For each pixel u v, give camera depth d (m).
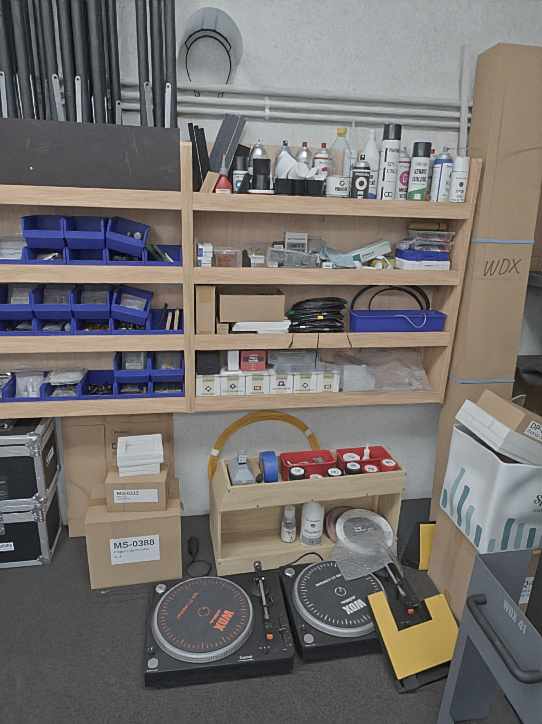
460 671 1.310
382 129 1.832
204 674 1.443
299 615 1.612
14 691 1.425
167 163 1.567
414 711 1.414
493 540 1.553
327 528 2.026
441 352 2.010
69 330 1.744
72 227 1.687
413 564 1.954
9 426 1.793
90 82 1.560
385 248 1.899
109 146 1.523
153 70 1.547
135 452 1.751
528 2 1.776
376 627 1.541
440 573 1.835
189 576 1.875
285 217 1.865
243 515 2.033
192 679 1.443
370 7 1.694
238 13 1.633
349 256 1.844
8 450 1.722
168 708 1.395
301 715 1.391
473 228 1.840
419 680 1.484
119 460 1.730
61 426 1.964
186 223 1.635
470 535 1.618
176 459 2.131
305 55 1.708
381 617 1.537
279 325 1.834
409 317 1.915
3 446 1.714
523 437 1.466
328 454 1.995
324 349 2.070
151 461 1.763
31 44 1.488
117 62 1.556
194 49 1.645
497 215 1.813
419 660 1.482
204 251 1.696
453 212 1.782
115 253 1.788
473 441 1.605
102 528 1.720
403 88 1.798
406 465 2.352
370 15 1.702
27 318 1.688
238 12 1.632
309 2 1.658
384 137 1.696
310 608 1.611
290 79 1.724
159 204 1.603
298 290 1.967
